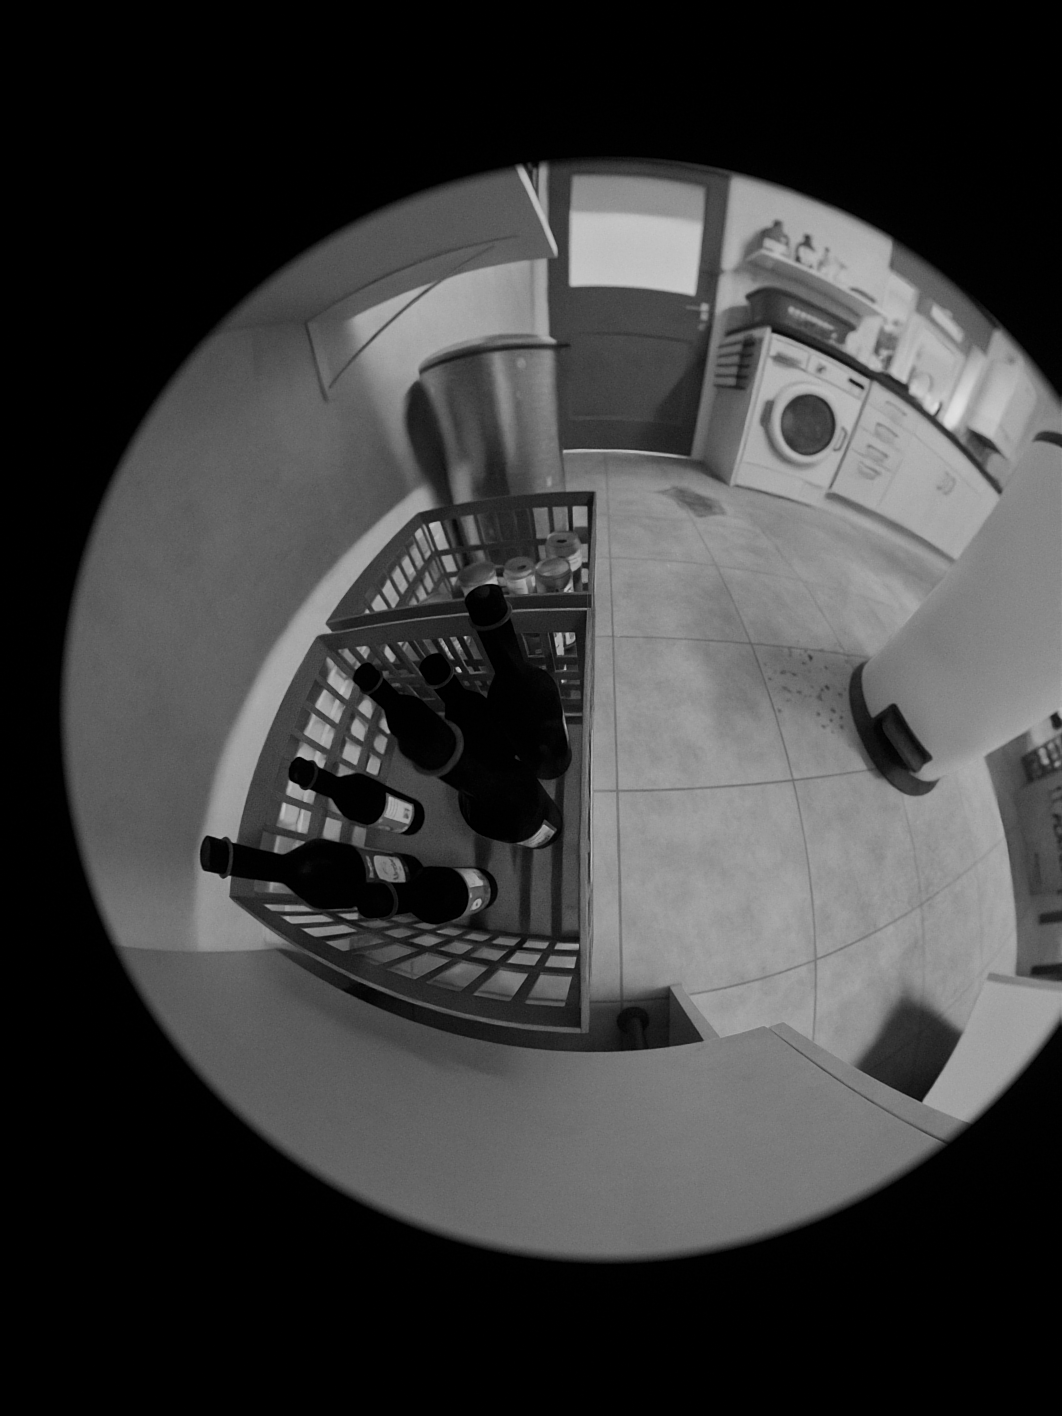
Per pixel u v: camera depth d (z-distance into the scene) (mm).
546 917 316
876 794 404
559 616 262
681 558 730
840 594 726
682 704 490
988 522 151
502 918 311
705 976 279
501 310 399
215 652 121
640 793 413
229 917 90
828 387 595
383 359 181
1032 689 135
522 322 580
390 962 136
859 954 263
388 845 342
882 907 298
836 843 365
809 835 376
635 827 388
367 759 374
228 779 136
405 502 411
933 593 312
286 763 200
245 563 137
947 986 168
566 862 355
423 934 226
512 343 226
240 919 102
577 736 449
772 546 833
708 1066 109
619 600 621
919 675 340
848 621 655
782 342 477
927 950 230
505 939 301
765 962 282
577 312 638
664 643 560
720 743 455
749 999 255
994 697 201
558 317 657
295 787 228
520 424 368
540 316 634
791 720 481
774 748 452
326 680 296
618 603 616
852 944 275
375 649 280
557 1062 124
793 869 350
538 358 273
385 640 269
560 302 573
